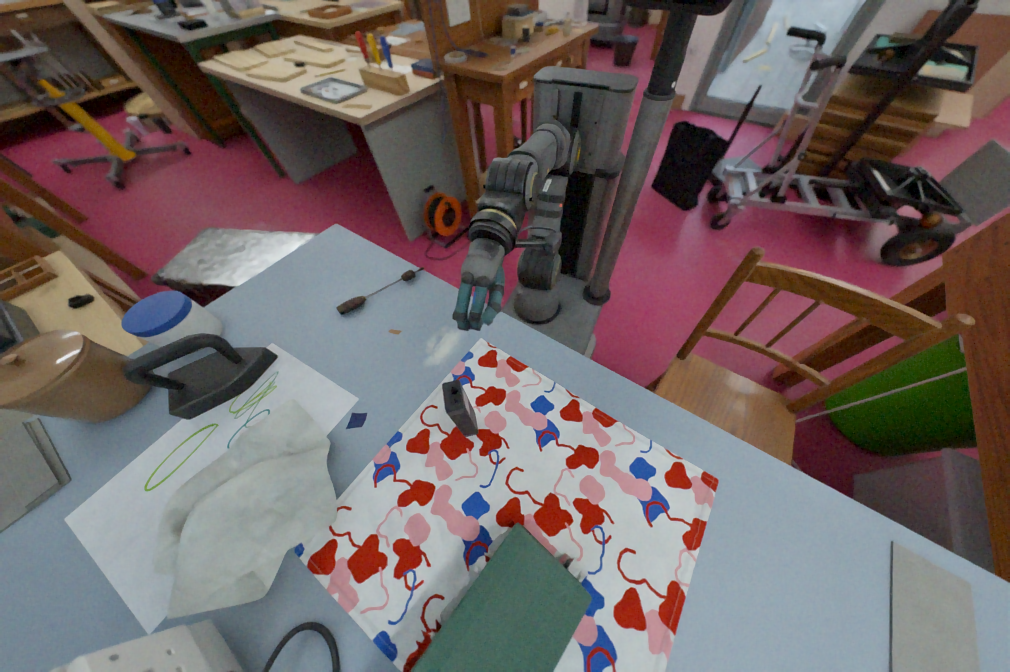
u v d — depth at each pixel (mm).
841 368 1400
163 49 2384
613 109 567
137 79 2690
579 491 401
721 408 857
